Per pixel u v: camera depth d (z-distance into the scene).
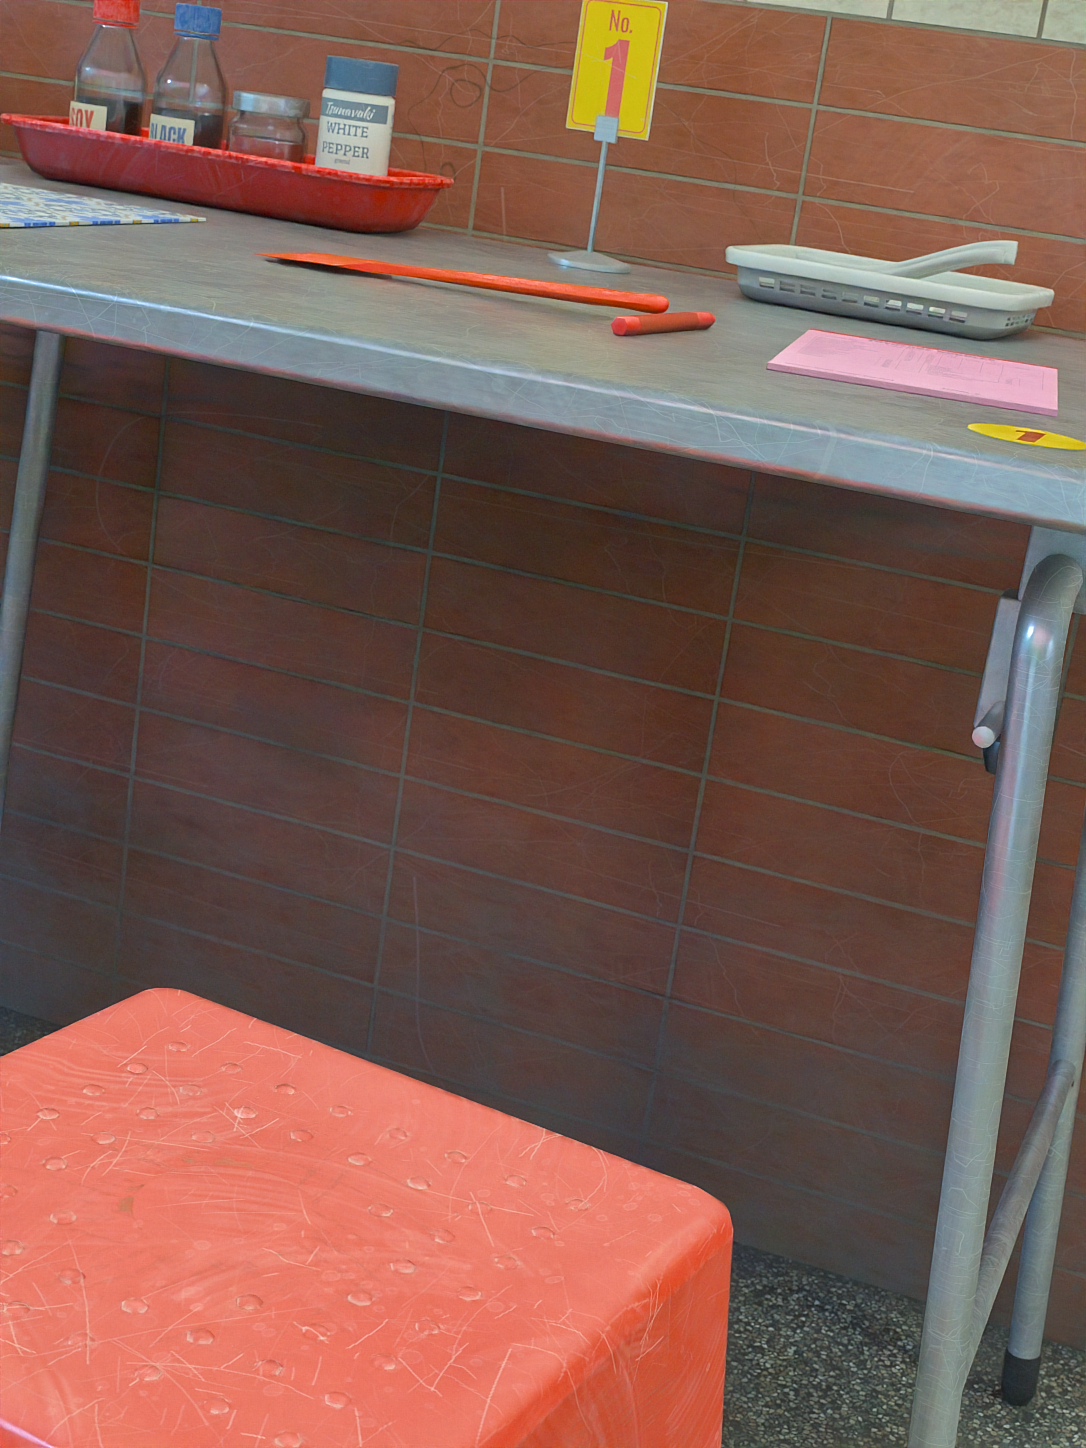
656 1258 0.746
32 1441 0.612
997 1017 0.973
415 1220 0.753
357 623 1.691
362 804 1.725
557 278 1.331
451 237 1.513
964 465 0.862
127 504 1.745
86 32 1.667
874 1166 1.629
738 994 1.640
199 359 0.975
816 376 1.017
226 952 1.804
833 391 0.977
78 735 1.812
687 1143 1.684
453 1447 0.629
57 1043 0.837
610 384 0.909
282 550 1.702
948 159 1.450
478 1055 1.736
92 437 1.744
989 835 0.960
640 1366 0.732
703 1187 1.686
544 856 1.675
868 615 1.538
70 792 1.828
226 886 1.790
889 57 1.450
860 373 1.027
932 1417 1.027
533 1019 1.710
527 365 0.923
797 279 1.336
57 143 1.496
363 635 1.692
